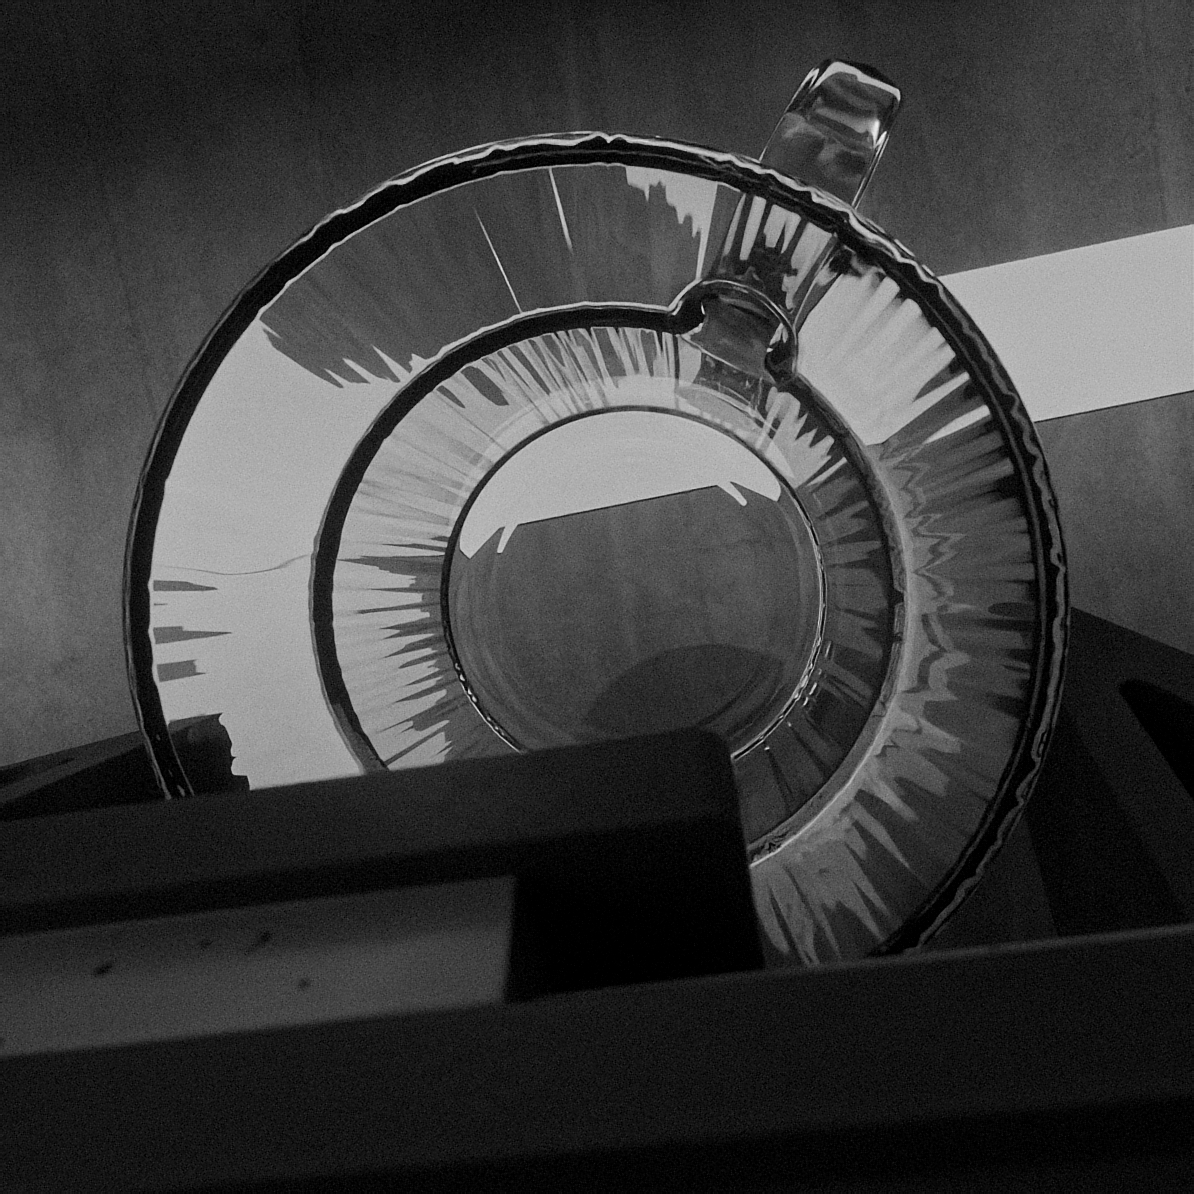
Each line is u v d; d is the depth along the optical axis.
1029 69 0.215
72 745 0.239
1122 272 0.220
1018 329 0.222
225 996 0.054
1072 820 0.097
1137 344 0.222
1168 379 0.222
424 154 0.221
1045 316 0.221
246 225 0.224
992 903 0.239
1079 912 0.099
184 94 0.220
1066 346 0.222
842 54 0.216
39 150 0.223
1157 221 0.219
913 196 0.219
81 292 0.226
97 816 0.064
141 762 0.103
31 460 0.231
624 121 0.219
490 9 0.217
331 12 0.218
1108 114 0.216
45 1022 0.055
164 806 0.064
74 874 0.060
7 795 0.087
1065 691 0.096
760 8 0.215
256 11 0.218
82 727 0.239
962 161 0.218
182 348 0.227
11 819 0.084
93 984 0.057
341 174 0.222
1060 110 0.216
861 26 0.215
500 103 0.219
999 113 0.217
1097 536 0.227
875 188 0.219
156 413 0.229
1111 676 0.096
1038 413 0.224
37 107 0.222
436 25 0.217
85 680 0.237
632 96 0.218
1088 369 0.222
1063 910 0.104
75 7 0.219
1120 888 0.086
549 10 0.216
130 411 0.229
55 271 0.226
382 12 0.217
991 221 0.219
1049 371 0.223
